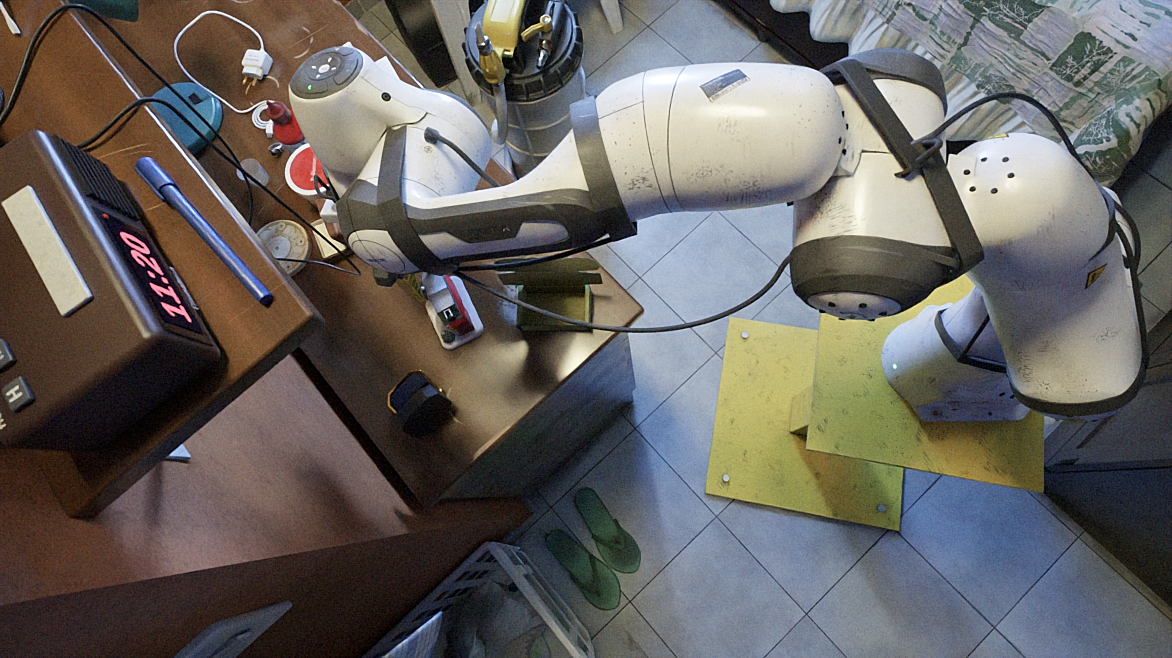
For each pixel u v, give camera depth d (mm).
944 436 939
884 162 445
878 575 1591
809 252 464
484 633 1492
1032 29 1283
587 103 472
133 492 443
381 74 550
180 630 499
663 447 1724
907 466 932
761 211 1883
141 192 435
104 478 382
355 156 580
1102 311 544
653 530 1669
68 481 383
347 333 953
